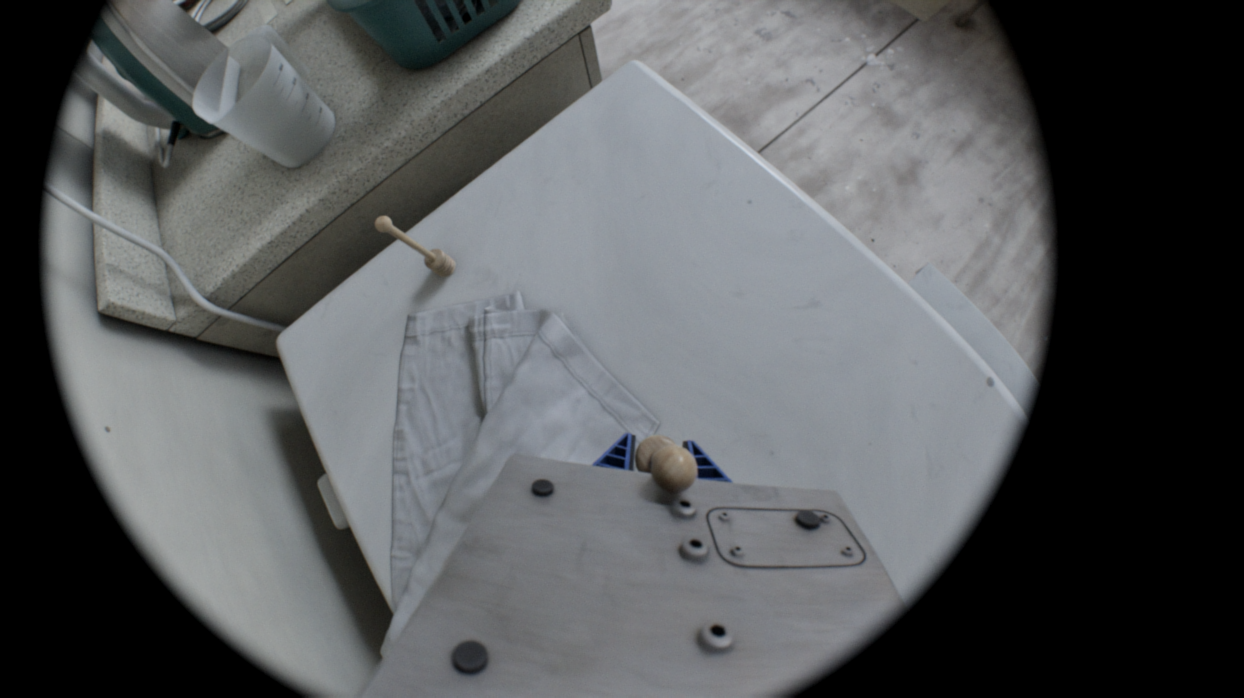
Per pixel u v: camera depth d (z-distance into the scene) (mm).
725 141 398
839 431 295
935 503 260
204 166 501
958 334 298
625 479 124
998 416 265
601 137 432
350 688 322
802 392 311
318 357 422
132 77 418
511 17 455
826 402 304
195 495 343
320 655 328
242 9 625
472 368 377
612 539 99
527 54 454
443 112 445
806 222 354
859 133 1232
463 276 414
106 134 479
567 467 130
